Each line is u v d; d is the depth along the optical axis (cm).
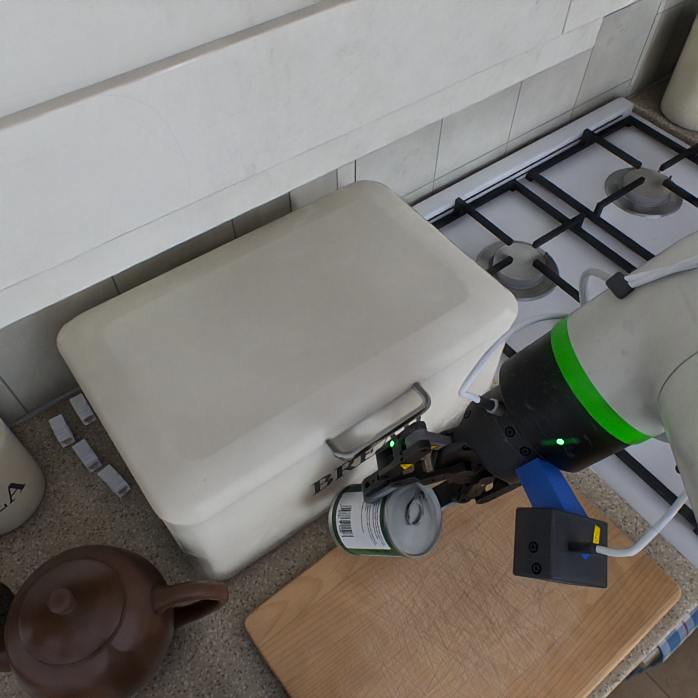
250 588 67.0
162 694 61.3
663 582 65.3
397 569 66.0
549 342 46.7
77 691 52.5
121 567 57.3
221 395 58.9
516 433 48.4
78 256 32.3
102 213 29.1
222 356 61.5
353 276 67.4
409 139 87.8
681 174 106.6
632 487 74.6
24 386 75.2
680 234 98.5
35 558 68.8
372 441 57.6
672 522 72.2
